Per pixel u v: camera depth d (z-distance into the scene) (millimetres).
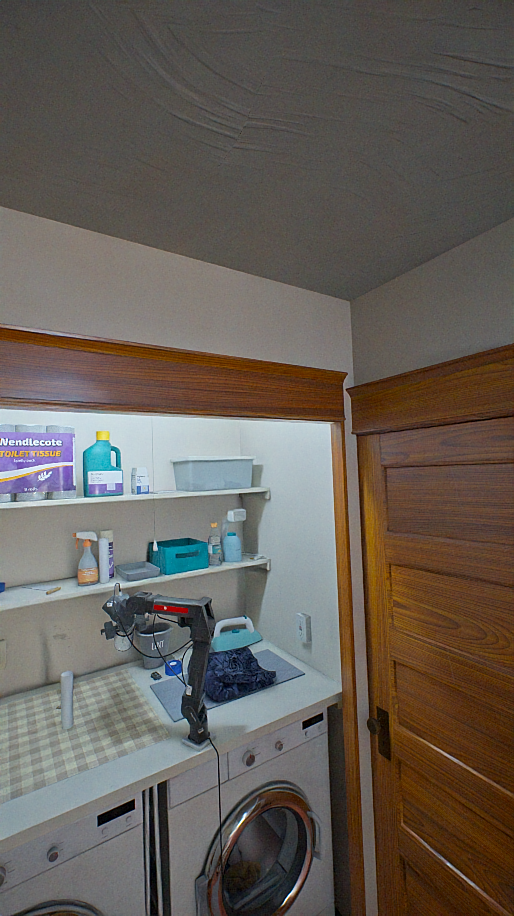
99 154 832
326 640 1744
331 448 1592
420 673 1369
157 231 1102
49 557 1800
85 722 1461
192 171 889
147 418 2072
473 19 603
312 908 1562
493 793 1154
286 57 650
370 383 1463
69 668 1819
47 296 1022
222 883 1256
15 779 1191
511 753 1124
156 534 2065
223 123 769
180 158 851
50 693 1668
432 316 1303
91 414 1927
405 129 797
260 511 2179
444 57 658
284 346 1420
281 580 2021
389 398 1425
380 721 1475
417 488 1373
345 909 1659
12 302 980
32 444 1563
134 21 590
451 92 721
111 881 1184
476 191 986
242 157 854
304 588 1868
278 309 1415
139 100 715
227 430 2319
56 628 1799
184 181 918
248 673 1640
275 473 2057
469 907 1216
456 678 1247
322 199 996
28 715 1516
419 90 715
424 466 1348
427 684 1346
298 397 1415
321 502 1764
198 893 1295
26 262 1001
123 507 1984
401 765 1437
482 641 1190
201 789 1344
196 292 1247
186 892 1302
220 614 2233
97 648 1886
